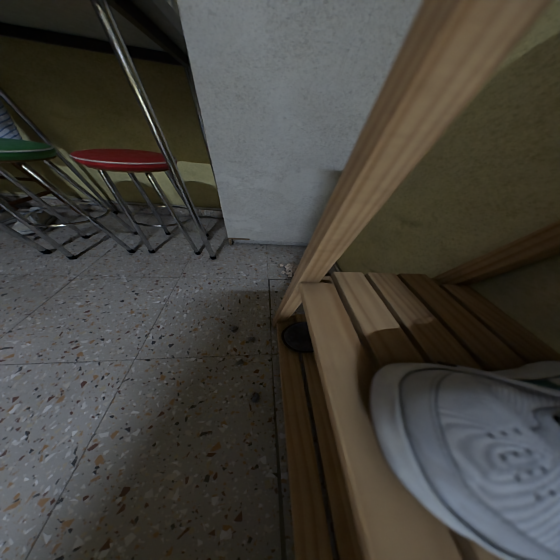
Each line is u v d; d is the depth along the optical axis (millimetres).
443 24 51
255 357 453
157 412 350
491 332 191
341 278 230
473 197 262
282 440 337
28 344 422
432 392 97
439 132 75
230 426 345
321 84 358
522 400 91
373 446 105
